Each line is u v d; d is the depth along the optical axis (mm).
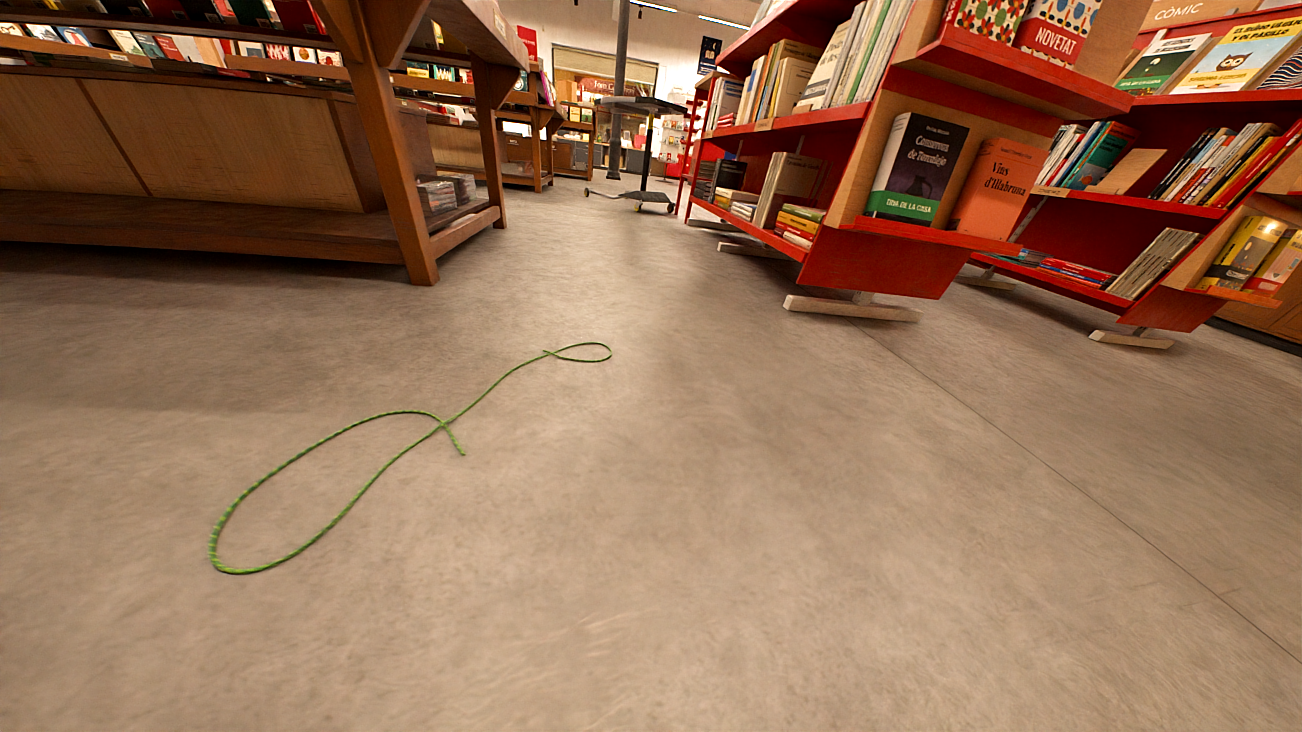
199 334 563
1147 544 443
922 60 633
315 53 2057
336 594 282
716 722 248
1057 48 610
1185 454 666
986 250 862
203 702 213
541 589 311
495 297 859
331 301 728
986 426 653
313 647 250
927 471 518
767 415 588
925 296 1089
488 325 729
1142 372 1088
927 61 632
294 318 649
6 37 1540
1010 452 589
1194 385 1060
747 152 1981
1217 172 1026
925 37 615
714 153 6674
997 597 356
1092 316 1775
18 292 594
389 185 708
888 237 942
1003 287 2035
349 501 355
